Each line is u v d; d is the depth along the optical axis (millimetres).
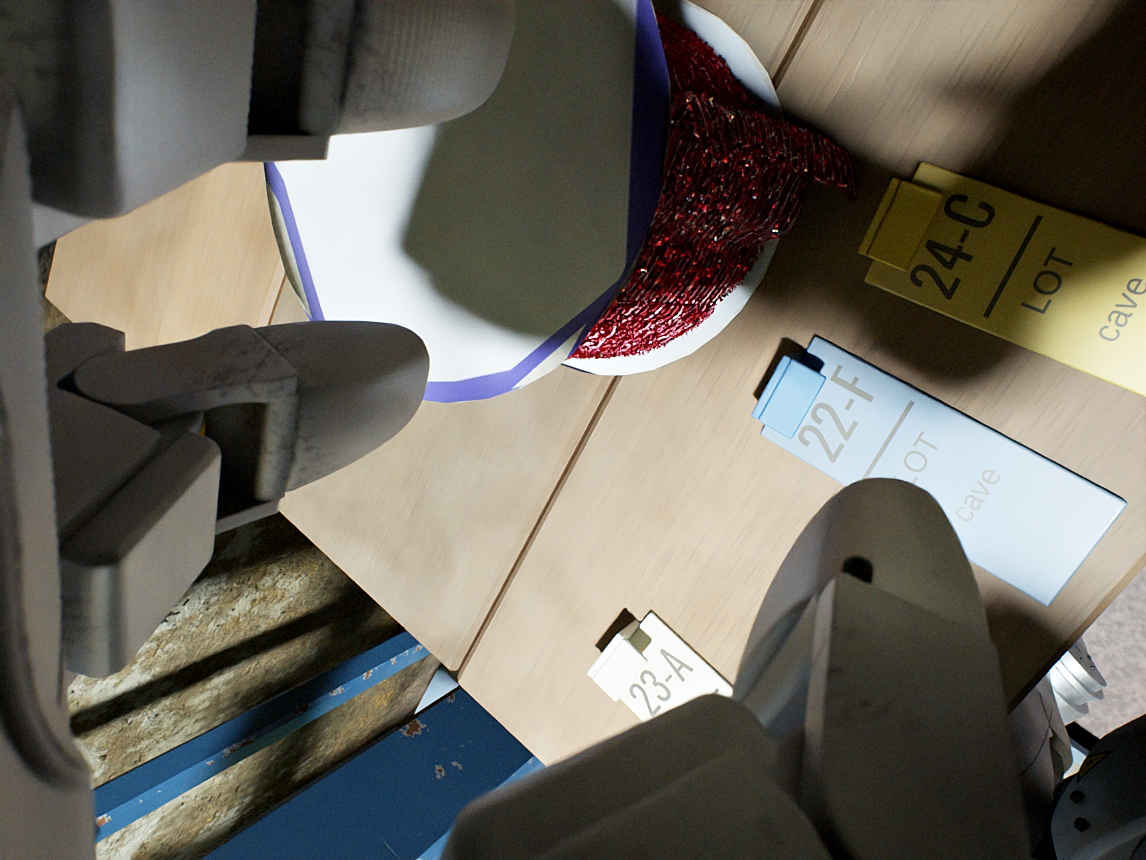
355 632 1188
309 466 124
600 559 335
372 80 92
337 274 246
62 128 58
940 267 256
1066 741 561
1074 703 725
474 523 365
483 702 376
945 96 252
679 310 270
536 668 359
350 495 400
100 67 57
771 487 296
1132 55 228
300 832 440
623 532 328
